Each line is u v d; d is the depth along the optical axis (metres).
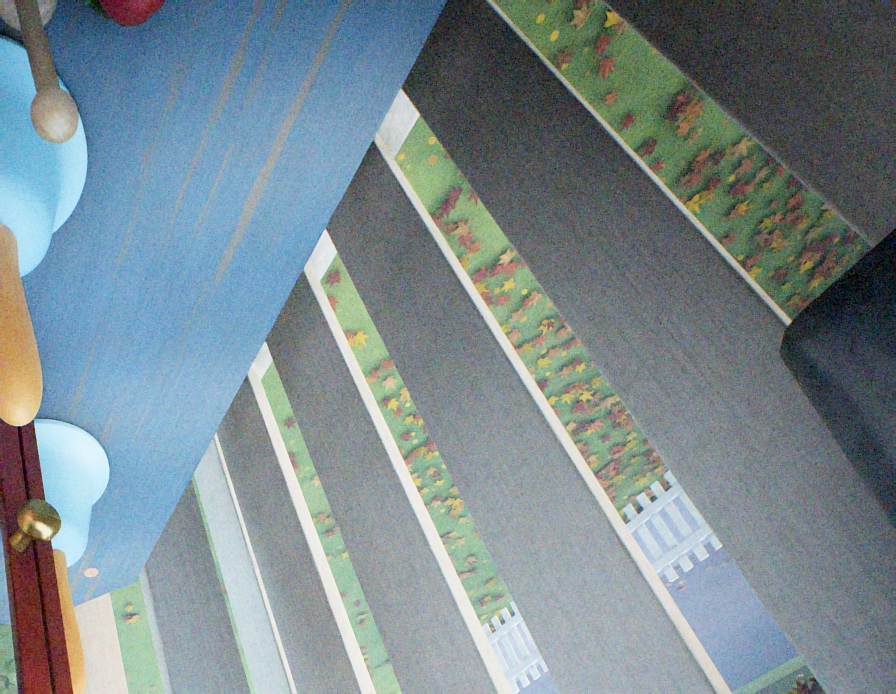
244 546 1.017
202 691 0.816
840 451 0.425
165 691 0.813
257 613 0.979
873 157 0.420
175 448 0.452
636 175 0.541
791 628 0.440
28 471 0.328
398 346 0.746
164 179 0.324
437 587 0.681
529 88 0.628
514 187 0.635
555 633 0.574
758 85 0.474
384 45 0.300
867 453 0.243
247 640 0.996
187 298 0.372
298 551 0.871
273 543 0.917
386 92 0.314
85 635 0.788
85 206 0.326
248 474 0.978
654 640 0.509
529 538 0.600
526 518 0.603
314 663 0.832
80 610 0.803
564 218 0.590
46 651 0.284
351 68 0.304
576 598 0.561
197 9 0.277
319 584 0.833
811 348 0.260
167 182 0.325
